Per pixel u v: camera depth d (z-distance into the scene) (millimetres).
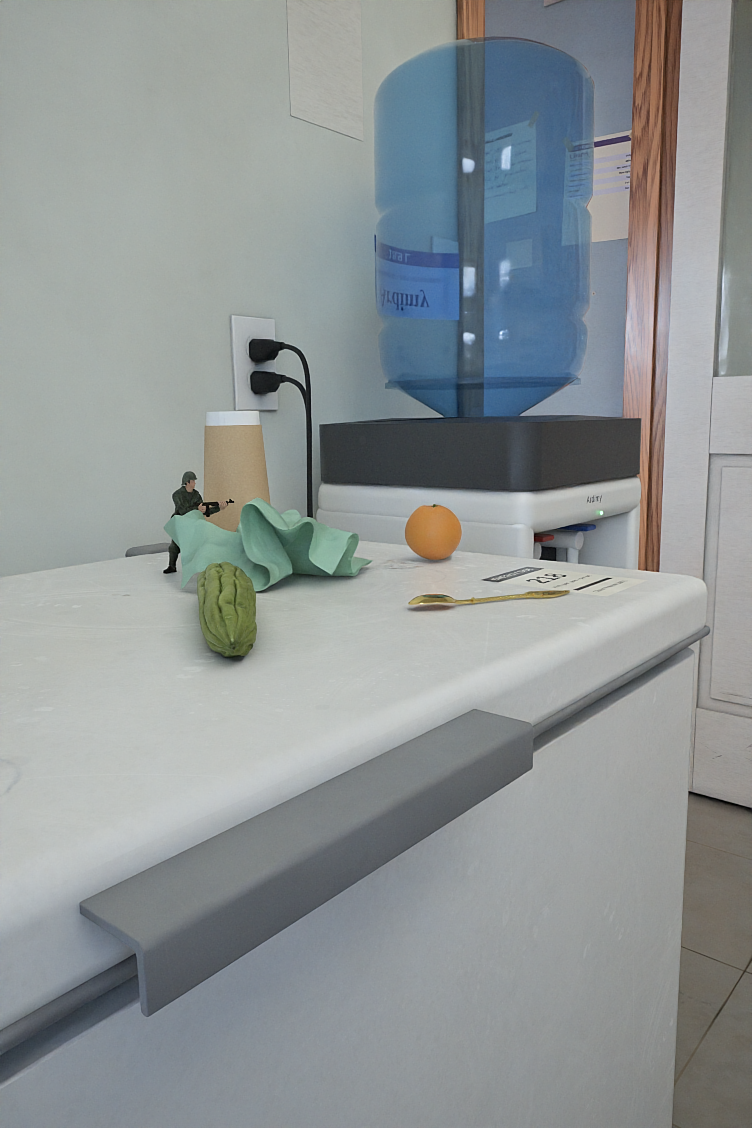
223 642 453
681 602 638
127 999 287
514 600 606
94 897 263
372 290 1214
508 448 891
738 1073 1262
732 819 2045
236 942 267
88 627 550
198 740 353
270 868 278
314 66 1085
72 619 573
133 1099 289
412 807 334
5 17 786
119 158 889
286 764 333
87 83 854
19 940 246
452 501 948
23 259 822
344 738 359
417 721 392
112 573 744
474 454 919
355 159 1160
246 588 502
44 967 253
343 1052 377
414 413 1317
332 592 646
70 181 851
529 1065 524
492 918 469
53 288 848
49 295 846
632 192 2103
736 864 1842
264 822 310
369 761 363
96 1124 278
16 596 653
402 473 988
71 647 502
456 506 945
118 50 876
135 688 423
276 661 465
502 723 404
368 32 1155
